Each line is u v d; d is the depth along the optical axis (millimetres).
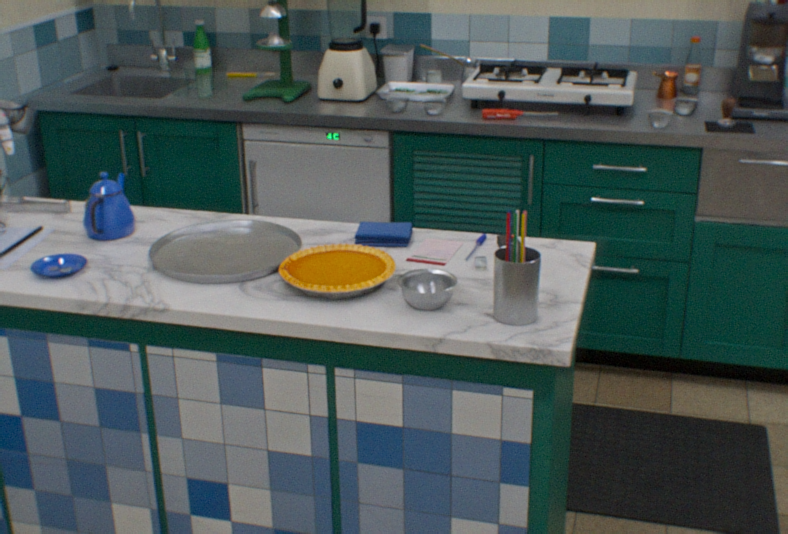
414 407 2046
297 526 2239
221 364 2130
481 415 2013
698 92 3724
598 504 2958
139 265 2278
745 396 3526
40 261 2268
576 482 3059
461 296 2099
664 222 3412
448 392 2013
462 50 3969
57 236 2452
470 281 2168
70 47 4173
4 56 3764
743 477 3069
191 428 2214
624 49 3809
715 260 3415
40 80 3993
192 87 3966
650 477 3077
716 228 3367
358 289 2065
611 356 3722
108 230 2405
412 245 2362
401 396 2044
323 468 2162
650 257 3462
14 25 3797
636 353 3607
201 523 2308
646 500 2972
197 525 2314
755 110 3376
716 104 3592
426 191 3587
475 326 1971
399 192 3612
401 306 2059
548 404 1971
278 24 3818
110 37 4339
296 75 4133
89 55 4314
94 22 4329
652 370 3701
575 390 3582
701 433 3295
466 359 1981
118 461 2304
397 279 2184
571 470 3117
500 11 3875
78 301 2122
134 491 2325
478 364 1979
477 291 2120
